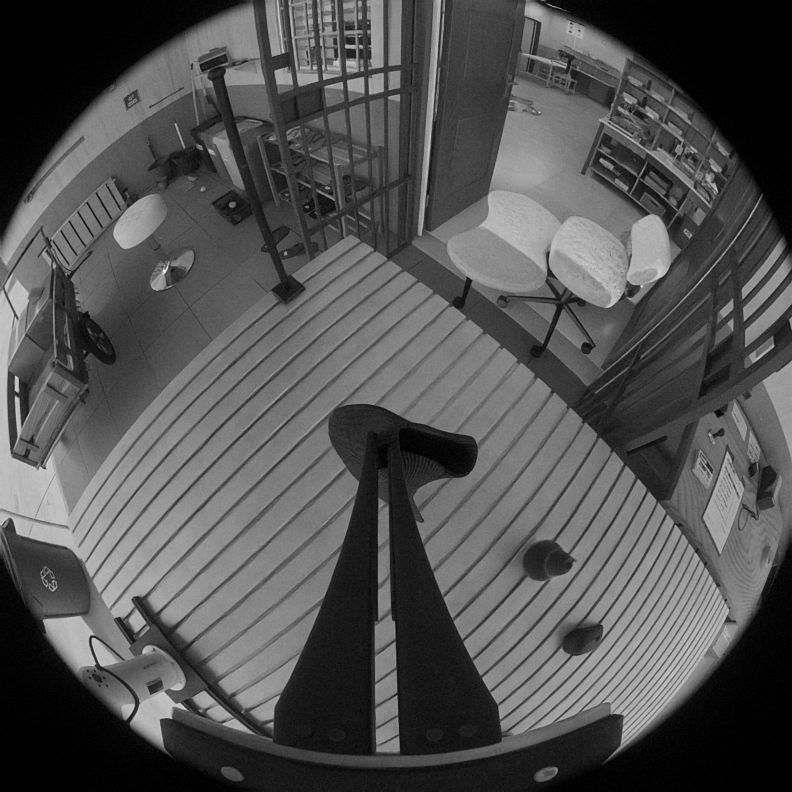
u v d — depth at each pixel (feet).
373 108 3.735
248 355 2.248
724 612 1.326
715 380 1.323
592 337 5.376
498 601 1.695
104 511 1.793
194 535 1.802
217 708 1.290
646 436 1.845
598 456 2.002
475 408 2.153
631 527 1.813
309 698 0.170
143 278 5.955
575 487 1.934
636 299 5.779
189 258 5.985
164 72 3.869
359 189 5.014
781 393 1.590
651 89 3.209
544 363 5.169
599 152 6.837
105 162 5.213
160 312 5.565
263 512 1.918
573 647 1.449
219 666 1.461
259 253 5.998
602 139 6.132
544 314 5.510
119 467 1.929
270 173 5.617
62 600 2.463
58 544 3.688
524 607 1.699
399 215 5.027
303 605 1.685
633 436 2.017
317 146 4.385
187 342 5.296
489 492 1.937
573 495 1.916
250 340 2.290
